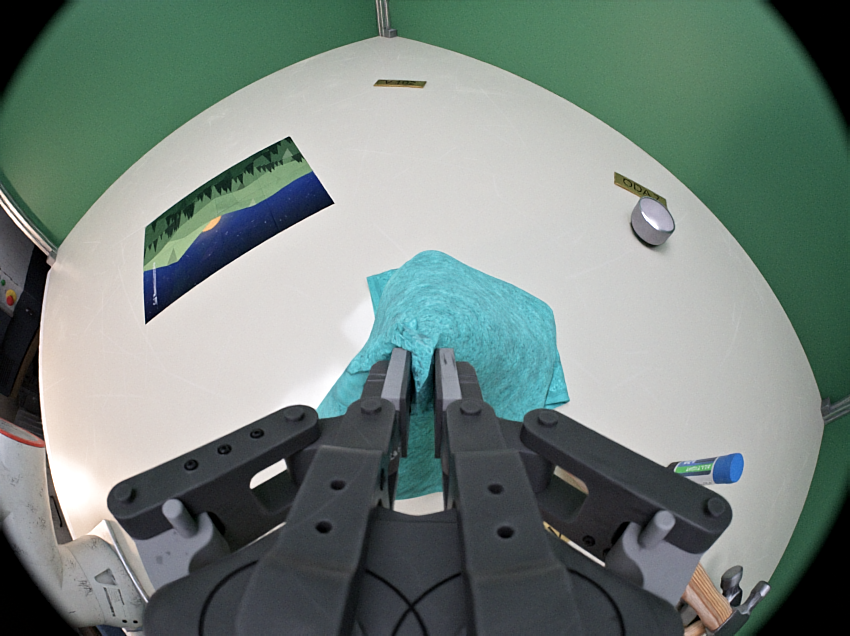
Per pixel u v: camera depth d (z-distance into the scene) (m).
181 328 0.293
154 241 0.358
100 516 0.177
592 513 0.050
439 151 0.395
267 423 0.066
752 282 0.297
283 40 0.542
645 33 0.243
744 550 0.127
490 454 0.052
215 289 0.313
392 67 0.548
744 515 0.155
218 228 0.354
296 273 0.316
